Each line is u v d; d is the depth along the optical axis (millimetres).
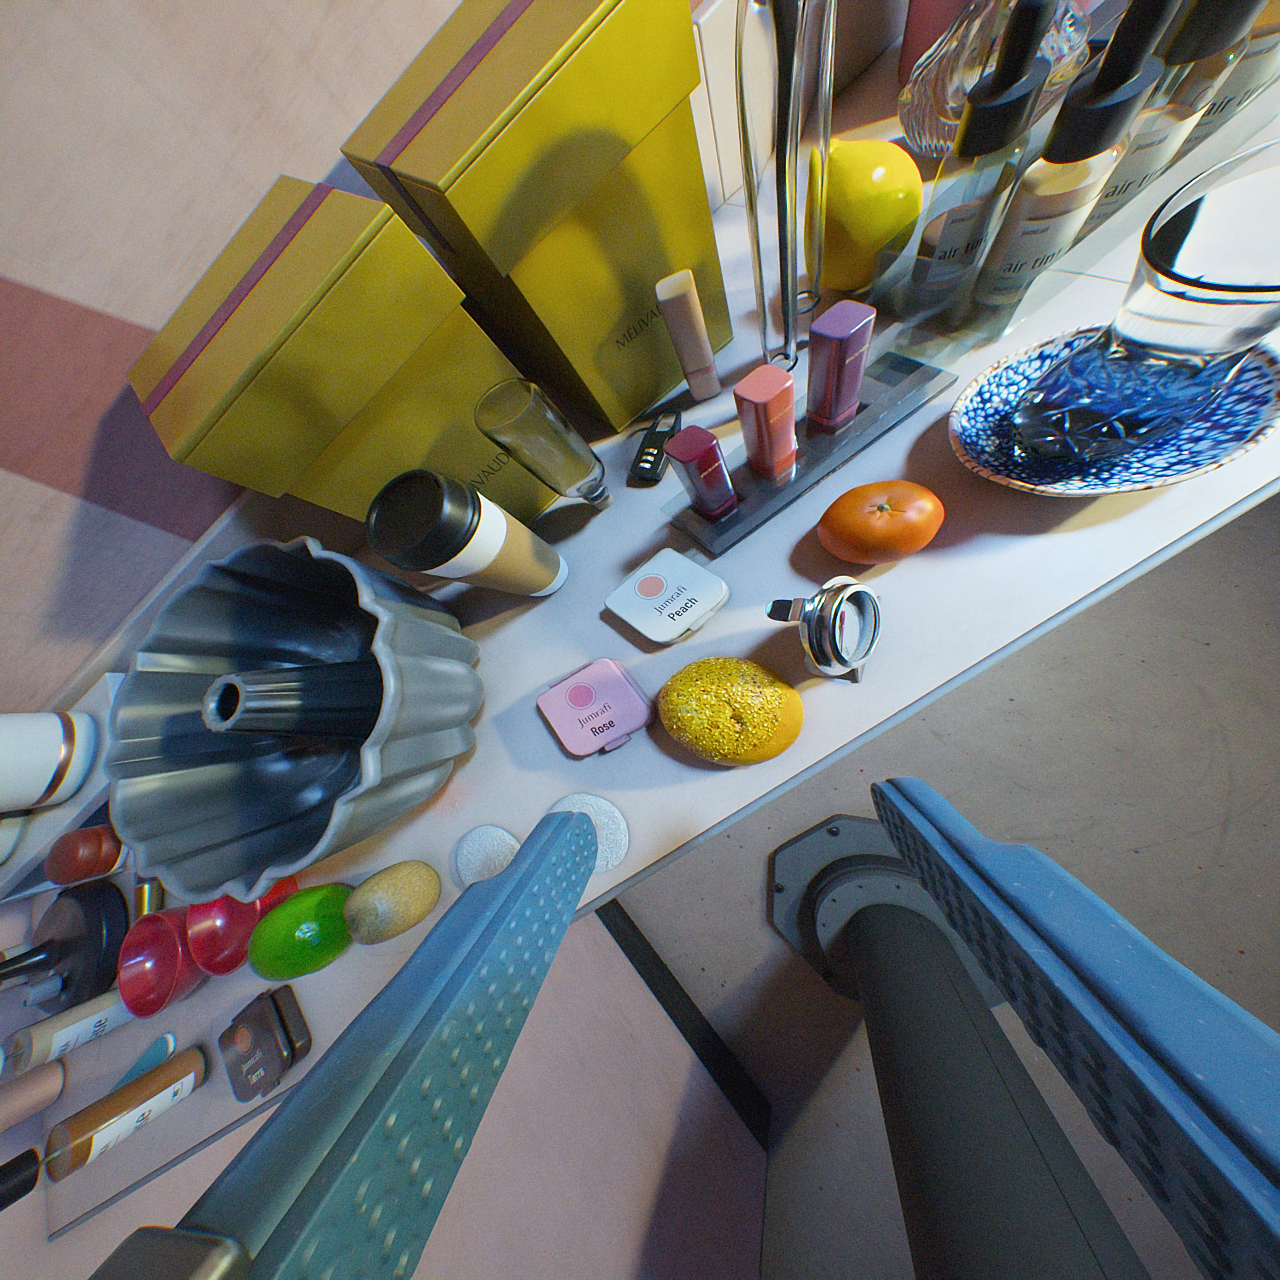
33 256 172
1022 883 52
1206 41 135
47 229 169
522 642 271
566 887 82
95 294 188
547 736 248
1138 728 736
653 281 205
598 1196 538
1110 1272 263
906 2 251
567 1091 613
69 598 283
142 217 179
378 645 178
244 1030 264
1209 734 702
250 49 161
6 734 263
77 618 296
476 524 176
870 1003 523
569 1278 465
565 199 158
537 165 146
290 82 172
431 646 213
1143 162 163
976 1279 264
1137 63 126
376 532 184
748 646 215
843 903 726
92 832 225
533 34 136
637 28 132
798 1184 771
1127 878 701
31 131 152
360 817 182
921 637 187
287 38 164
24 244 169
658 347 238
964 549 188
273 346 142
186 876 202
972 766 811
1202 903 664
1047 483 172
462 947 59
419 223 186
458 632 263
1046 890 50
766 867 906
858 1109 763
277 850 230
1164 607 758
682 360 227
